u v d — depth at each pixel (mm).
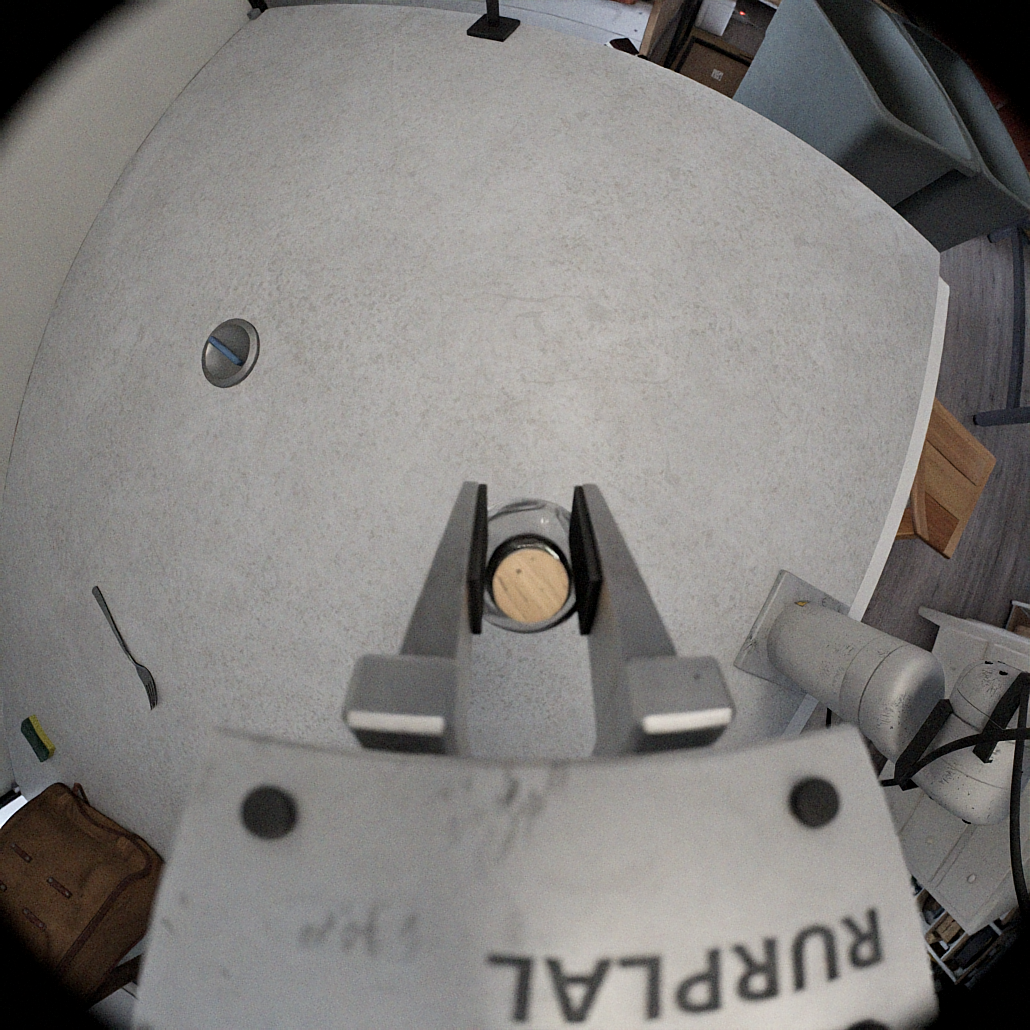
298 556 465
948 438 787
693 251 434
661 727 52
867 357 442
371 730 52
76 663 482
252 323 442
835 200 422
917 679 253
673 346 444
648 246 435
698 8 871
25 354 416
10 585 474
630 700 56
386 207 431
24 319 384
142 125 383
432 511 460
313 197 428
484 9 893
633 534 461
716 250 434
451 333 445
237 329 437
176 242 430
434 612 72
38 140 226
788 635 420
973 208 423
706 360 445
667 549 462
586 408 451
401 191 429
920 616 1274
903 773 213
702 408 450
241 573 467
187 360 445
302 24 392
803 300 437
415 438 454
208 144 415
